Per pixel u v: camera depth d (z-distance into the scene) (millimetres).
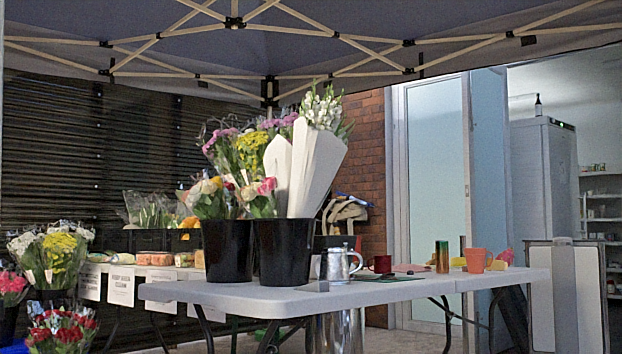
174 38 4095
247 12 4115
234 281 2011
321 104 1852
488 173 4385
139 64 4149
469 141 4113
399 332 5199
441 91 5256
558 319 3011
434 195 5232
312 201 1874
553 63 5932
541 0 3239
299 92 4769
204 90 4544
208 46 4309
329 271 1921
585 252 2993
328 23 3970
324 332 3447
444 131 5205
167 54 4307
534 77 6464
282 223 1855
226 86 4651
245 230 2026
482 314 4134
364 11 3721
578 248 3010
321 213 6055
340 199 5550
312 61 4589
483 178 4306
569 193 4990
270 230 1863
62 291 3303
